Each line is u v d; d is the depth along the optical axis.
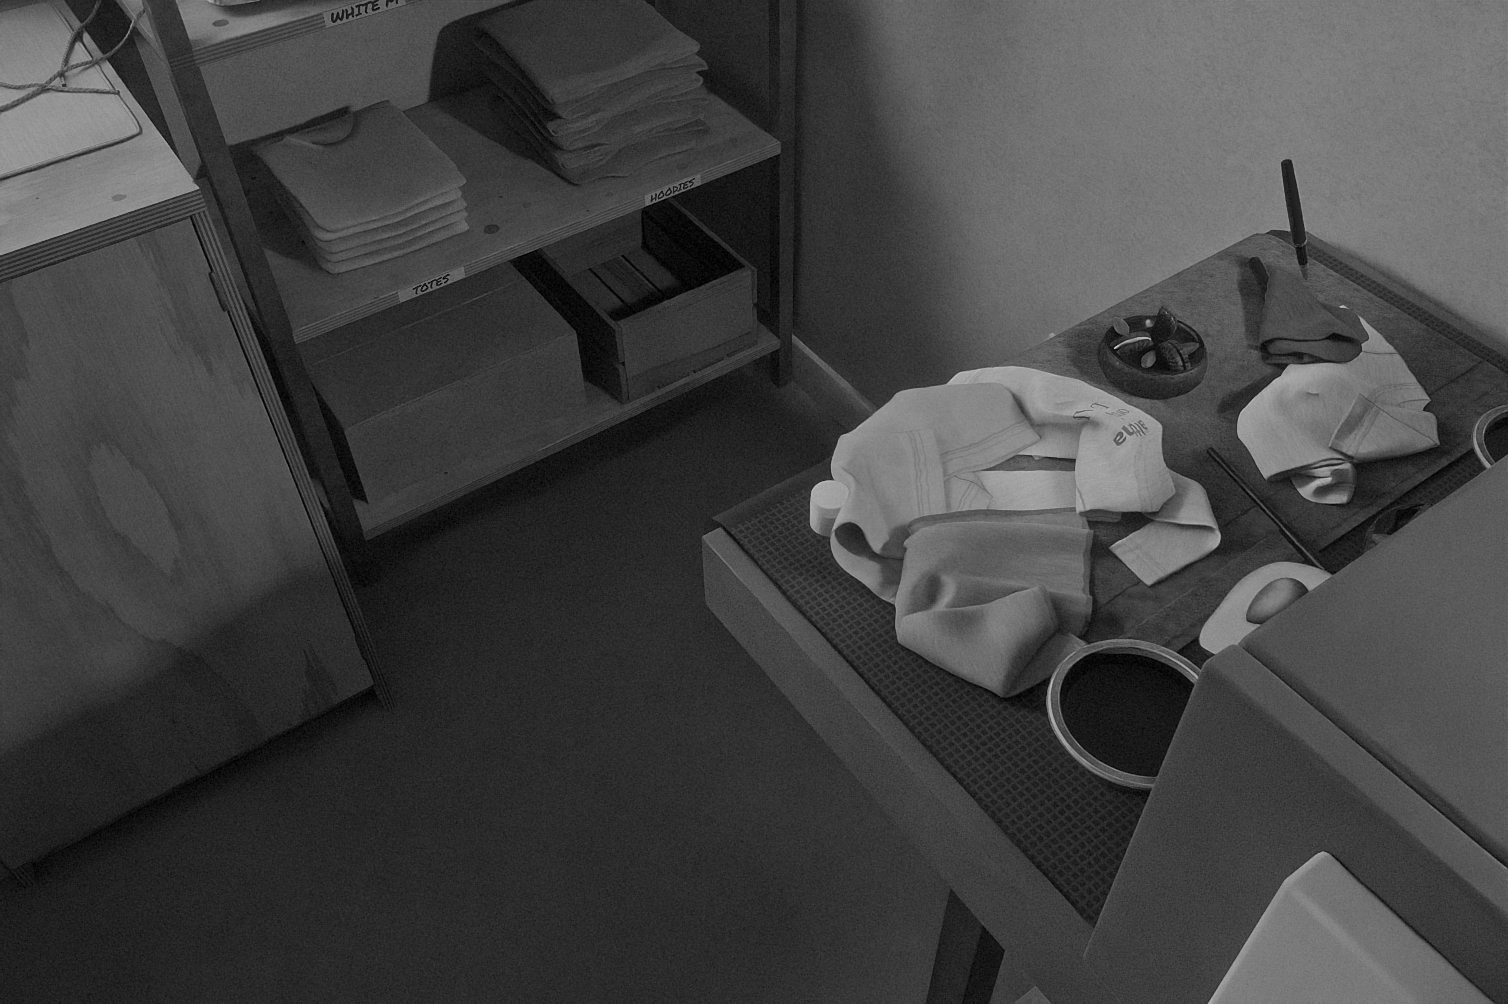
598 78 1.879
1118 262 1.574
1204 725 0.568
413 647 1.993
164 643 1.582
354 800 1.810
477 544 2.137
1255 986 0.573
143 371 1.344
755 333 2.275
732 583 0.996
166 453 1.420
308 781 1.832
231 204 1.549
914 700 0.897
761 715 1.899
